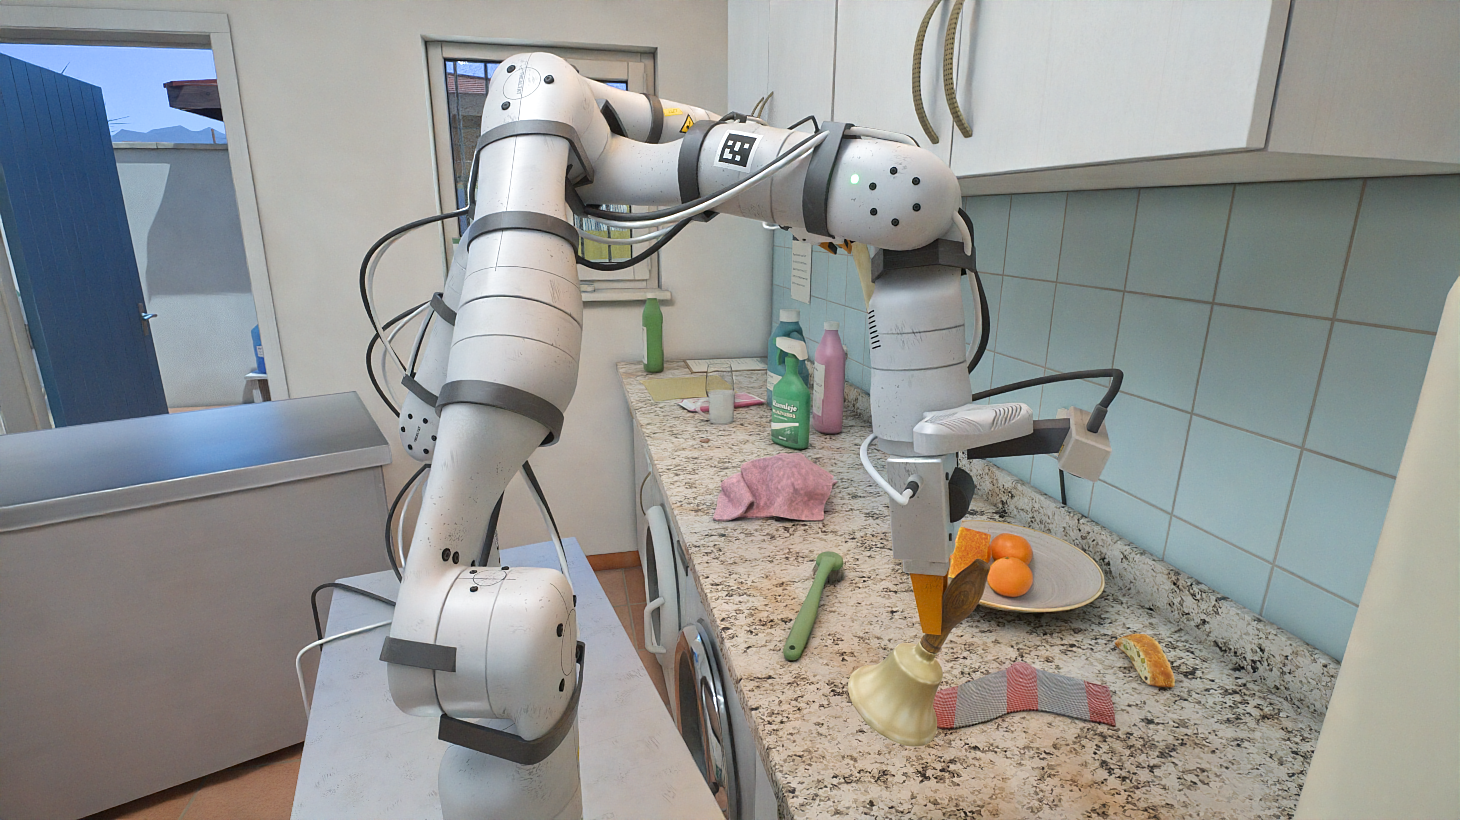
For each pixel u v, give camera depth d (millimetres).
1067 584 1000
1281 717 749
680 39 2413
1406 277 657
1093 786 658
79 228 2623
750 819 1068
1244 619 826
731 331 2744
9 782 1475
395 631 392
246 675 1714
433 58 2328
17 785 1484
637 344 2667
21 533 1399
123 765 1598
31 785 1499
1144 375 980
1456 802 138
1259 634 807
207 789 1736
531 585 409
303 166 2240
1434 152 514
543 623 395
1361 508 709
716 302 2698
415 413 834
